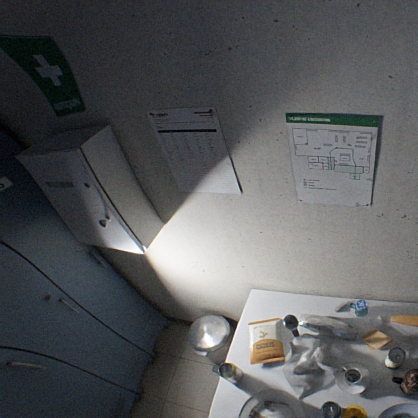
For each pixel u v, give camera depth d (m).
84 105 0.575
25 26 0.410
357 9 0.439
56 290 0.840
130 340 1.322
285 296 1.236
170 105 0.599
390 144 0.657
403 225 0.865
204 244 1.024
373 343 1.024
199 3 0.417
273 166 0.728
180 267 1.181
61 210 0.712
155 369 1.507
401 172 0.716
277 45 0.497
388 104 0.582
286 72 0.540
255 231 0.939
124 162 0.718
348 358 1.038
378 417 0.855
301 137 0.657
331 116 0.610
